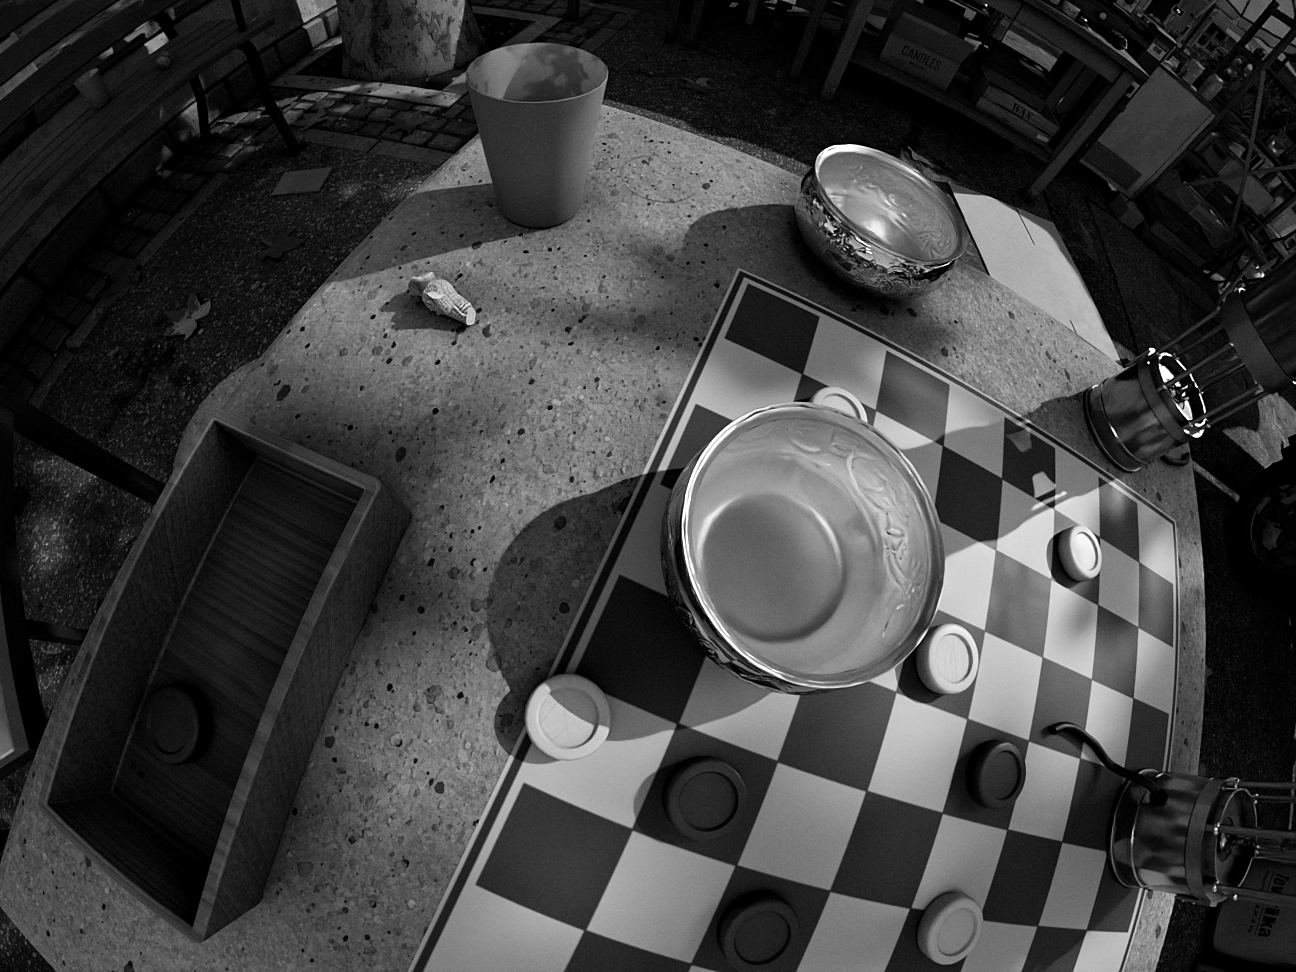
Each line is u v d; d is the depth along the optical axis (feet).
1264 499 3.664
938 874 0.596
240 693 0.575
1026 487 0.892
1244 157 8.565
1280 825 2.666
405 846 0.549
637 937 0.537
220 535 0.654
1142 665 0.769
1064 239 5.697
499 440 0.792
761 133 5.311
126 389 3.147
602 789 0.615
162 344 3.345
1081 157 6.224
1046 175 5.434
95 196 3.504
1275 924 1.621
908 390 0.938
